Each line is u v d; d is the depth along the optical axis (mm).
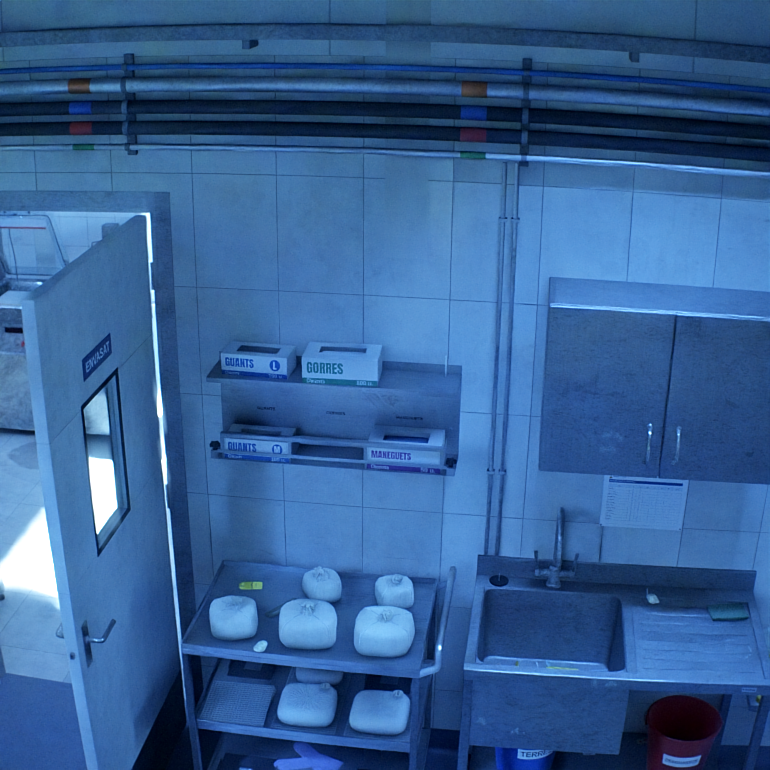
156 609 4181
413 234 3711
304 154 3665
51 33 3516
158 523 4162
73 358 3271
